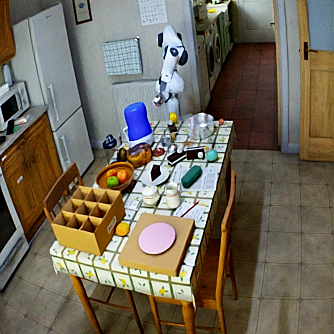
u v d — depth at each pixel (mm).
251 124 3968
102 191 1733
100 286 2376
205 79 4353
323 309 1818
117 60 3411
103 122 3966
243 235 2551
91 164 3873
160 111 3528
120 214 1686
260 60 5919
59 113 3184
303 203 2688
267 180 3045
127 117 2176
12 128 2592
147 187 1751
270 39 6834
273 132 3729
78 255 1547
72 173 1991
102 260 1496
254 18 6743
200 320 2014
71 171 1980
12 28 2726
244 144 3628
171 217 1605
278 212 2673
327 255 2172
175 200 1685
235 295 2065
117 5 3210
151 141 2246
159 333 1858
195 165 1911
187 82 3376
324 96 2800
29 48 2774
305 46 2643
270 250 2366
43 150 3003
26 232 2756
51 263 2636
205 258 1813
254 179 3096
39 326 2092
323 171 2974
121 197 1691
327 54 2591
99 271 1514
